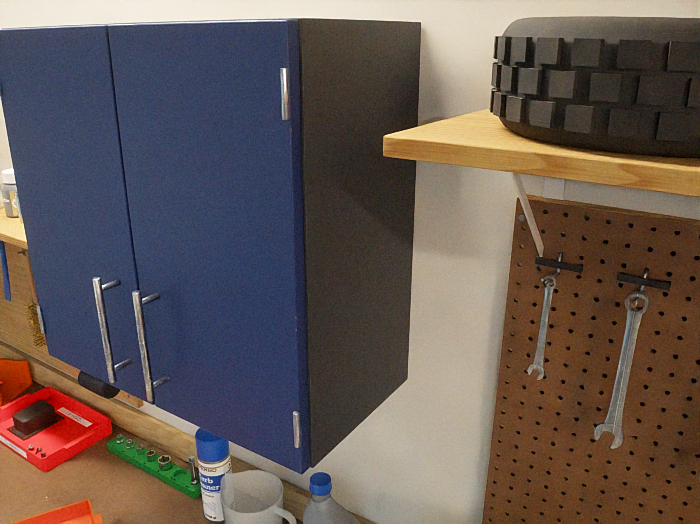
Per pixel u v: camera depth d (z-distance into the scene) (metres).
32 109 0.855
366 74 0.708
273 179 0.646
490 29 0.751
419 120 0.842
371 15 0.833
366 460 1.098
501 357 0.854
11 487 1.304
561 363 0.807
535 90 0.480
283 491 1.229
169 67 0.681
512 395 0.863
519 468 0.893
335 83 0.660
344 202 0.723
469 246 0.858
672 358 0.725
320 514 0.997
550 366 0.817
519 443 0.880
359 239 0.769
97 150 0.799
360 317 0.811
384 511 1.112
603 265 0.738
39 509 1.245
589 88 0.448
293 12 0.900
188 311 0.793
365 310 0.819
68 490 1.301
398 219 0.849
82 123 0.800
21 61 0.836
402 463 1.052
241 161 0.664
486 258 0.849
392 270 0.864
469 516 1.005
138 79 0.715
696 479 0.751
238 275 0.720
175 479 1.310
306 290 0.695
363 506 1.139
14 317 1.663
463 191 0.838
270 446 0.785
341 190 0.712
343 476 1.144
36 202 0.922
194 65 0.660
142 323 0.799
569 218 0.744
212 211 0.712
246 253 0.702
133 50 0.705
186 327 0.806
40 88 0.830
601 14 0.678
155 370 0.878
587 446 0.822
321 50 0.628
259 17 0.936
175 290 0.795
